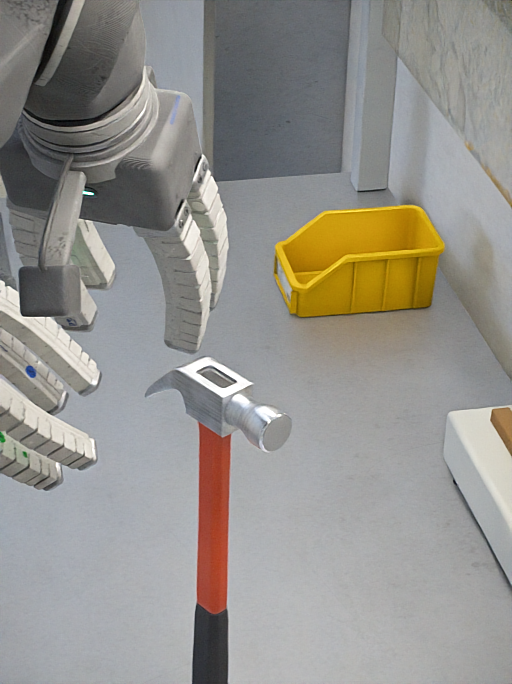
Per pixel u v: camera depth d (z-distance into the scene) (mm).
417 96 2038
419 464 1593
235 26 2262
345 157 2382
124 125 807
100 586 1432
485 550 1488
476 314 1902
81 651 1364
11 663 1350
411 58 2048
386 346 1767
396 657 1369
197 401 1107
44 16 726
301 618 1405
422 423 1650
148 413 1651
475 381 1716
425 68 1999
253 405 1082
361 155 2037
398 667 1359
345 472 1579
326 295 1799
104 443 1607
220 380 1104
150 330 1781
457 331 1797
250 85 2312
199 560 1182
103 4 731
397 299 1821
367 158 2041
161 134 822
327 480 1568
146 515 1516
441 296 1858
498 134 1782
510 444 1498
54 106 782
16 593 1421
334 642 1382
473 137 1858
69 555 1465
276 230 1975
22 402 1036
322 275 1779
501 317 1824
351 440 1623
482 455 1501
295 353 1751
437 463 1595
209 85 2329
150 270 1888
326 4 2274
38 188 850
